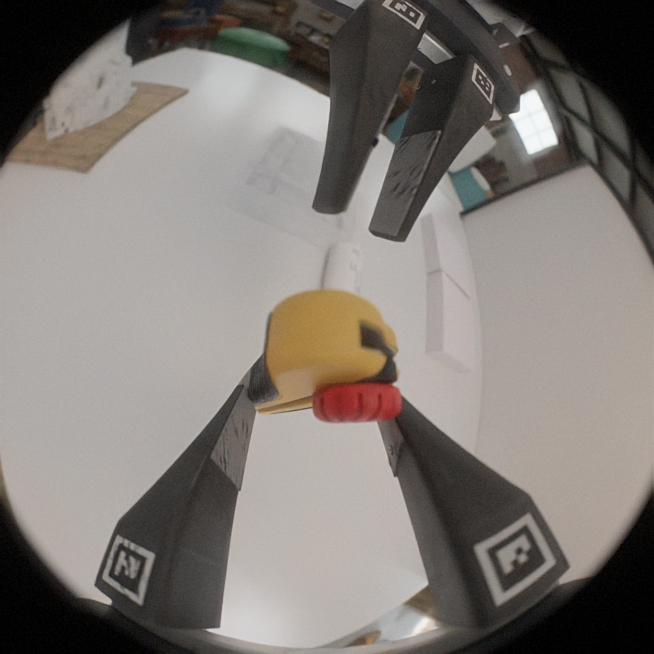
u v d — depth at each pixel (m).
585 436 0.222
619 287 0.193
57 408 0.086
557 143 1.433
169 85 0.154
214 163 0.218
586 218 0.278
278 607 0.134
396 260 0.386
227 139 0.232
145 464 0.132
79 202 0.110
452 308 0.407
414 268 0.419
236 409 0.075
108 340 0.136
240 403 0.080
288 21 0.821
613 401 0.174
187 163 0.196
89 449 0.100
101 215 0.132
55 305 0.099
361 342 0.052
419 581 0.305
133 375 0.147
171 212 0.184
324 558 0.201
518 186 0.509
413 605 0.722
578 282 0.329
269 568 0.159
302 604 0.153
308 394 0.067
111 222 0.141
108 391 0.128
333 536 0.219
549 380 0.376
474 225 0.716
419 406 0.355
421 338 0.387
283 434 0.219
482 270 0.661
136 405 0.143
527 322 0.479
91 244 0.127
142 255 0.164
